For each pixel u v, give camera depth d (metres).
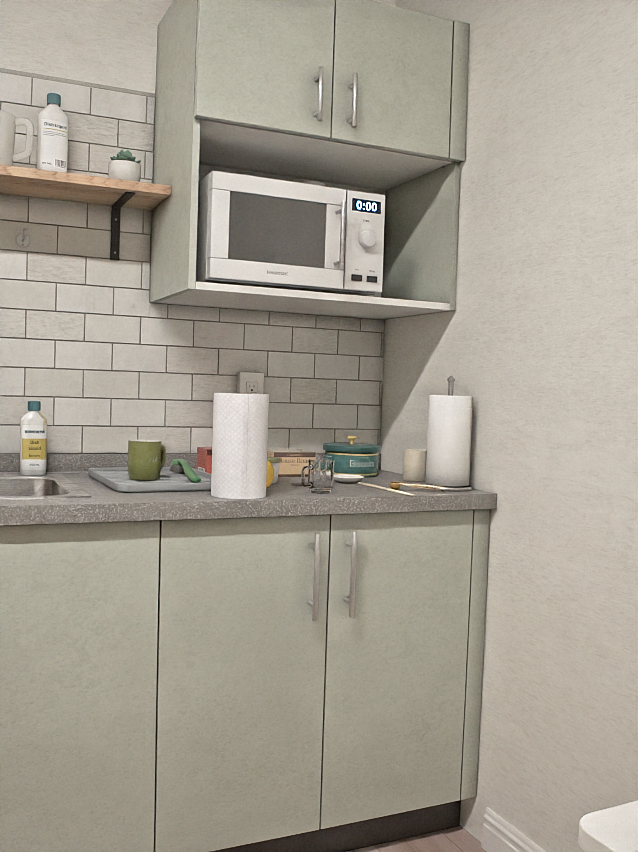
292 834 1.929
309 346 2.516
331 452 2.391
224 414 1.823
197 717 1.816
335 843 2.052
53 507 1.641
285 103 2.006
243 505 1.806
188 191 1.961
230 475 1.823
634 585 1.671
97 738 1.728
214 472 1.849
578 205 1.830
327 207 2.098
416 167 2.307
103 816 1.742
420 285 2.393
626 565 1.691
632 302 1.684
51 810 1.696
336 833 2.051
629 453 1.688
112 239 2.253
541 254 1.943
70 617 1.692
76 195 2.135
